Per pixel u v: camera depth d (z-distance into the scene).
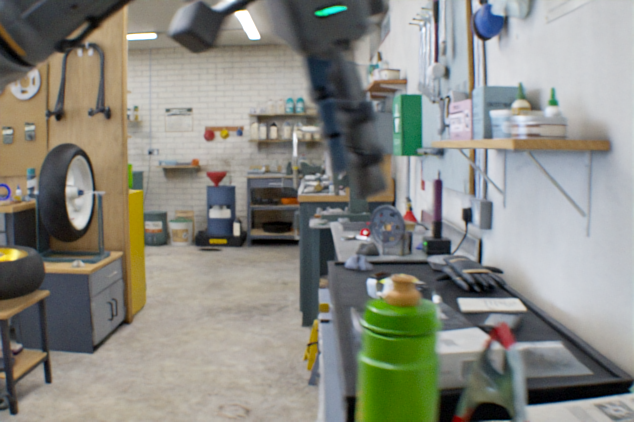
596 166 1.096
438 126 2.505
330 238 4.155
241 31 7.109
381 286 1.582
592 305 1.099
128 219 4.258
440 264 1.729
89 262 3.738
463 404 0.567
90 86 4.149
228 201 7.732
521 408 0.536
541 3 1.351
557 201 1.304
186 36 0.367
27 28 0.375
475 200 1.893
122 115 4.140
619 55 0.975
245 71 8.112
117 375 3.252
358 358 1.039
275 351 3.688
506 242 1.690
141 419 2.696
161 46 8.068
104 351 3.652
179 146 8.256
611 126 1.025
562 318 1.251
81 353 3.598
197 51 0.382
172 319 4.399
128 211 4.260
